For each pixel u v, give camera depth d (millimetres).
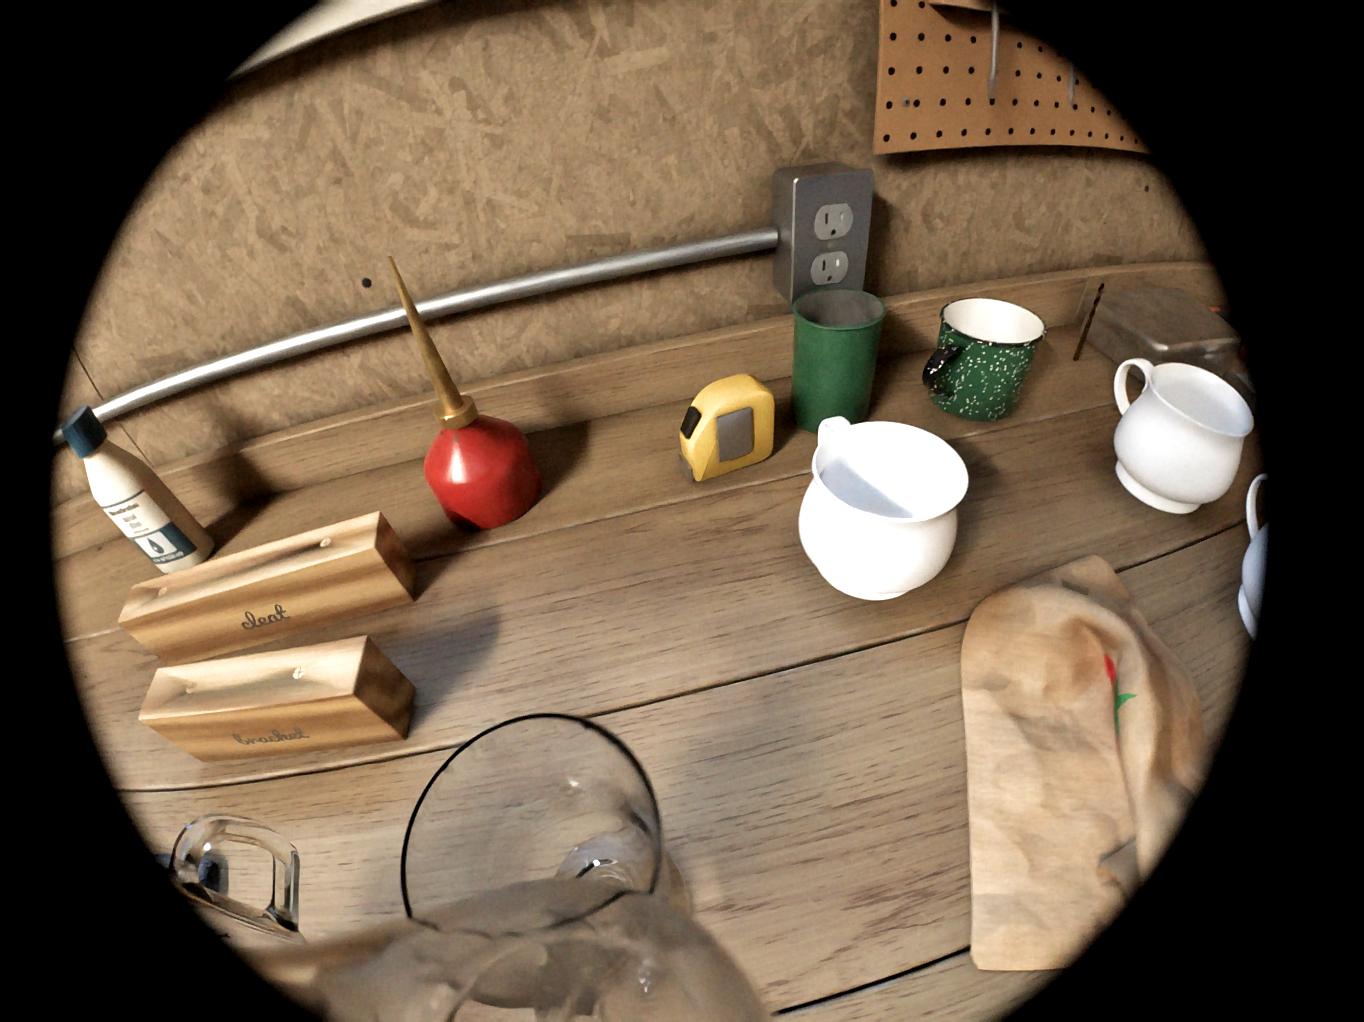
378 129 354
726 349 512
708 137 403
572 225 431
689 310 503
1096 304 467
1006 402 445
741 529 407
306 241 394
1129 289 543
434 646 366
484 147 378
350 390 489
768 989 212
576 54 348
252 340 436
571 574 397
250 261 392
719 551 395
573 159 397
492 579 404
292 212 377
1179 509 356
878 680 309
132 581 457
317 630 388
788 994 209
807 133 412
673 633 350
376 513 377
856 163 434
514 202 410
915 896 229
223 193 352
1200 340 440
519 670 345
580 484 469
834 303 455
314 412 496
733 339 506
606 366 500
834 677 315
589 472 479
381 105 343
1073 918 201
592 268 441
